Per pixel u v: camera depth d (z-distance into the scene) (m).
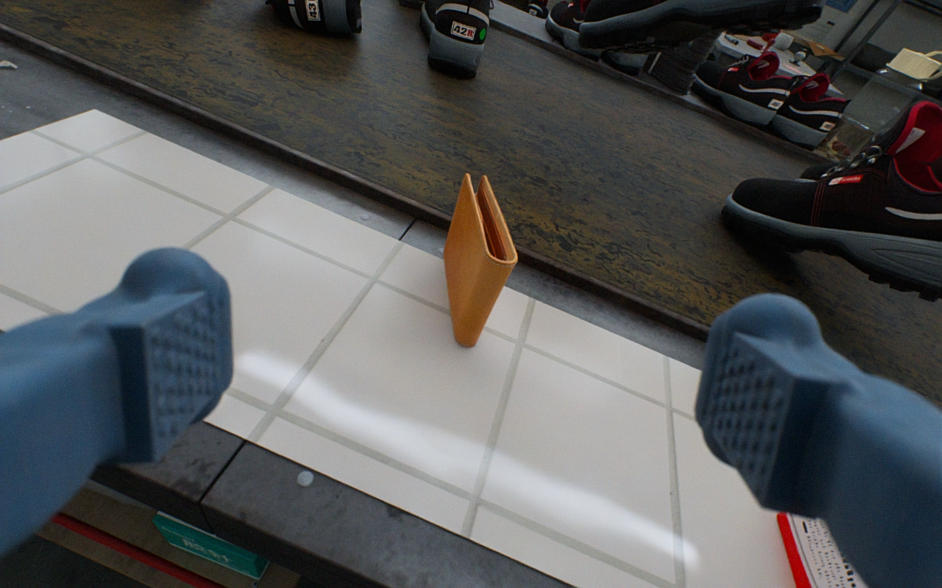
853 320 0.519
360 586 0.221
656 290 0.445
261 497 0.218
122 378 0.068
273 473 0.227
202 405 0.092
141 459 0.072
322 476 0.233
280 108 0.484
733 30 0.434
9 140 0.335
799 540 0.272
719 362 0.097
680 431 0.323
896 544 0.051
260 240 0.336
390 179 0.448
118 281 0.277
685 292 0.458
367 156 0.466
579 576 0.233
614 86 0.943
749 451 0.079
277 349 0.276
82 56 0.445
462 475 0.253
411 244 0.386
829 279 0.578
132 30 0.512
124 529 0.514
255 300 0.297
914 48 3.822
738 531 0.279
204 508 0.212
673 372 0.365
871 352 0.480
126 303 0.084
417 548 0.222
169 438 0.077
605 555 0.245
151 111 0.413
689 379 0.364
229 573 0.514
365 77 0.607
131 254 0.294
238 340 0.272
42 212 0.297
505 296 0.371
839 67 3.778
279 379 0.262
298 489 0.225
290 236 0.348
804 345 0.086
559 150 0.621
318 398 0.261
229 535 0.236
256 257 0.323
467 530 0.233
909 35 3.779
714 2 0.417
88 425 0.062
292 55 0.589
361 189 0.414
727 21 0.414
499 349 0.328
